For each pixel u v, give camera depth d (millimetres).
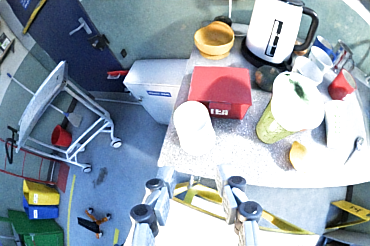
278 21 214
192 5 439
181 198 1055
